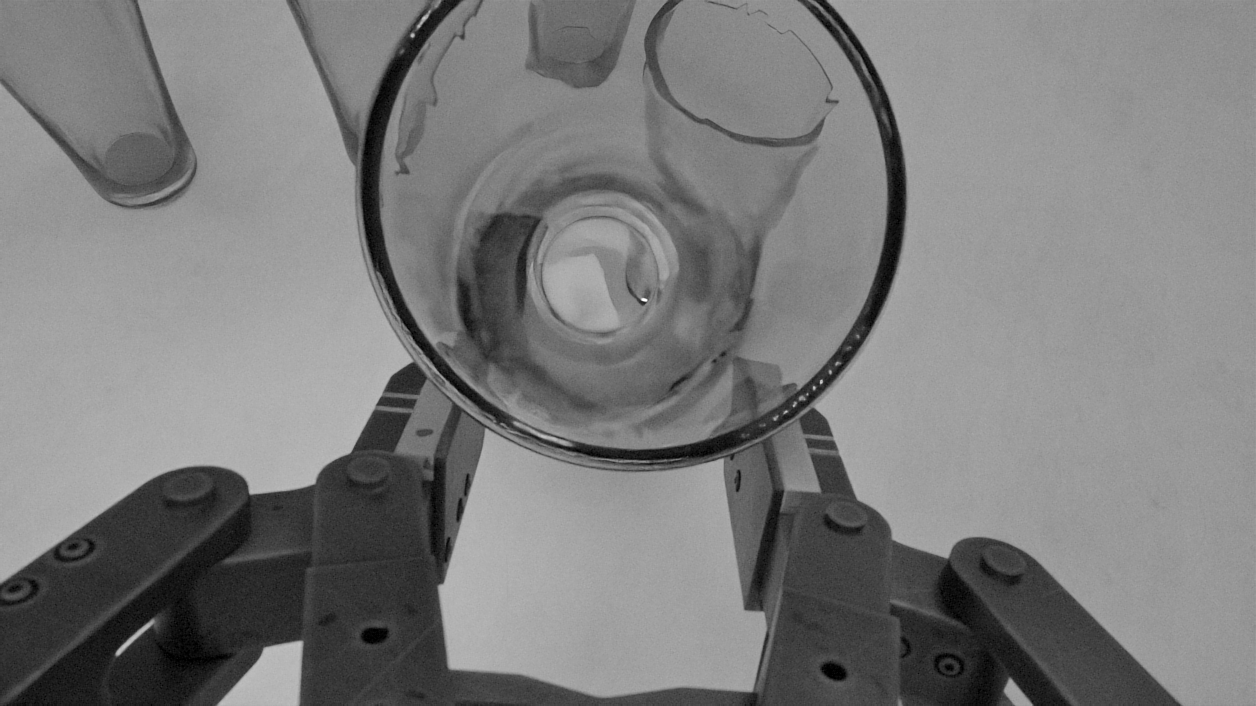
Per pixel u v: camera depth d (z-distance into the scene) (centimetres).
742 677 34.3
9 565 31.8
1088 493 40.2
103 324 36.2
